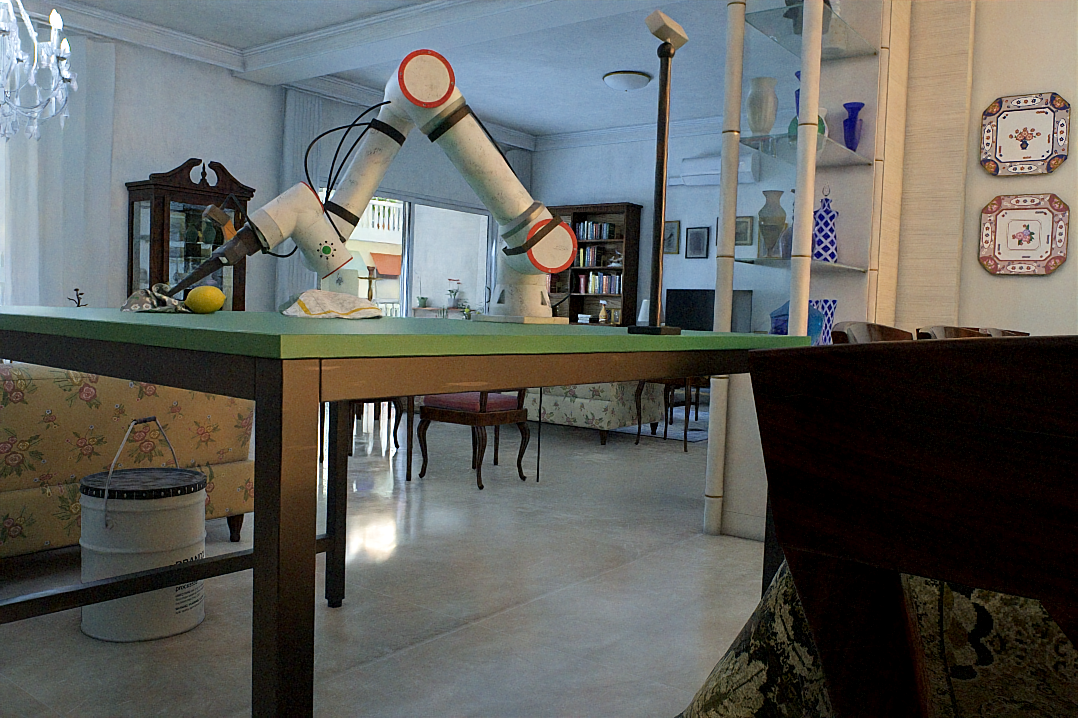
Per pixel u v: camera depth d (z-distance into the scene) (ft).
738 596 9.398
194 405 10.003
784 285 28.768
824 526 1.116
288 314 5.722
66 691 6.491
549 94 27.723
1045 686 1.733
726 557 10.926
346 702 6.533
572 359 3.722
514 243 6.169
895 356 1.001
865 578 1.131
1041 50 13.346
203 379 2.890
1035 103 13.361
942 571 1.029
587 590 9.428
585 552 10.931
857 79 13.457
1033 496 0.945
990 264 13.797
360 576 9.613
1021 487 0.950
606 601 9.087
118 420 9.299
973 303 14.037
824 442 1.085
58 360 3.611
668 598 9.253
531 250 6.089
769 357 1.107
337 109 27.750
